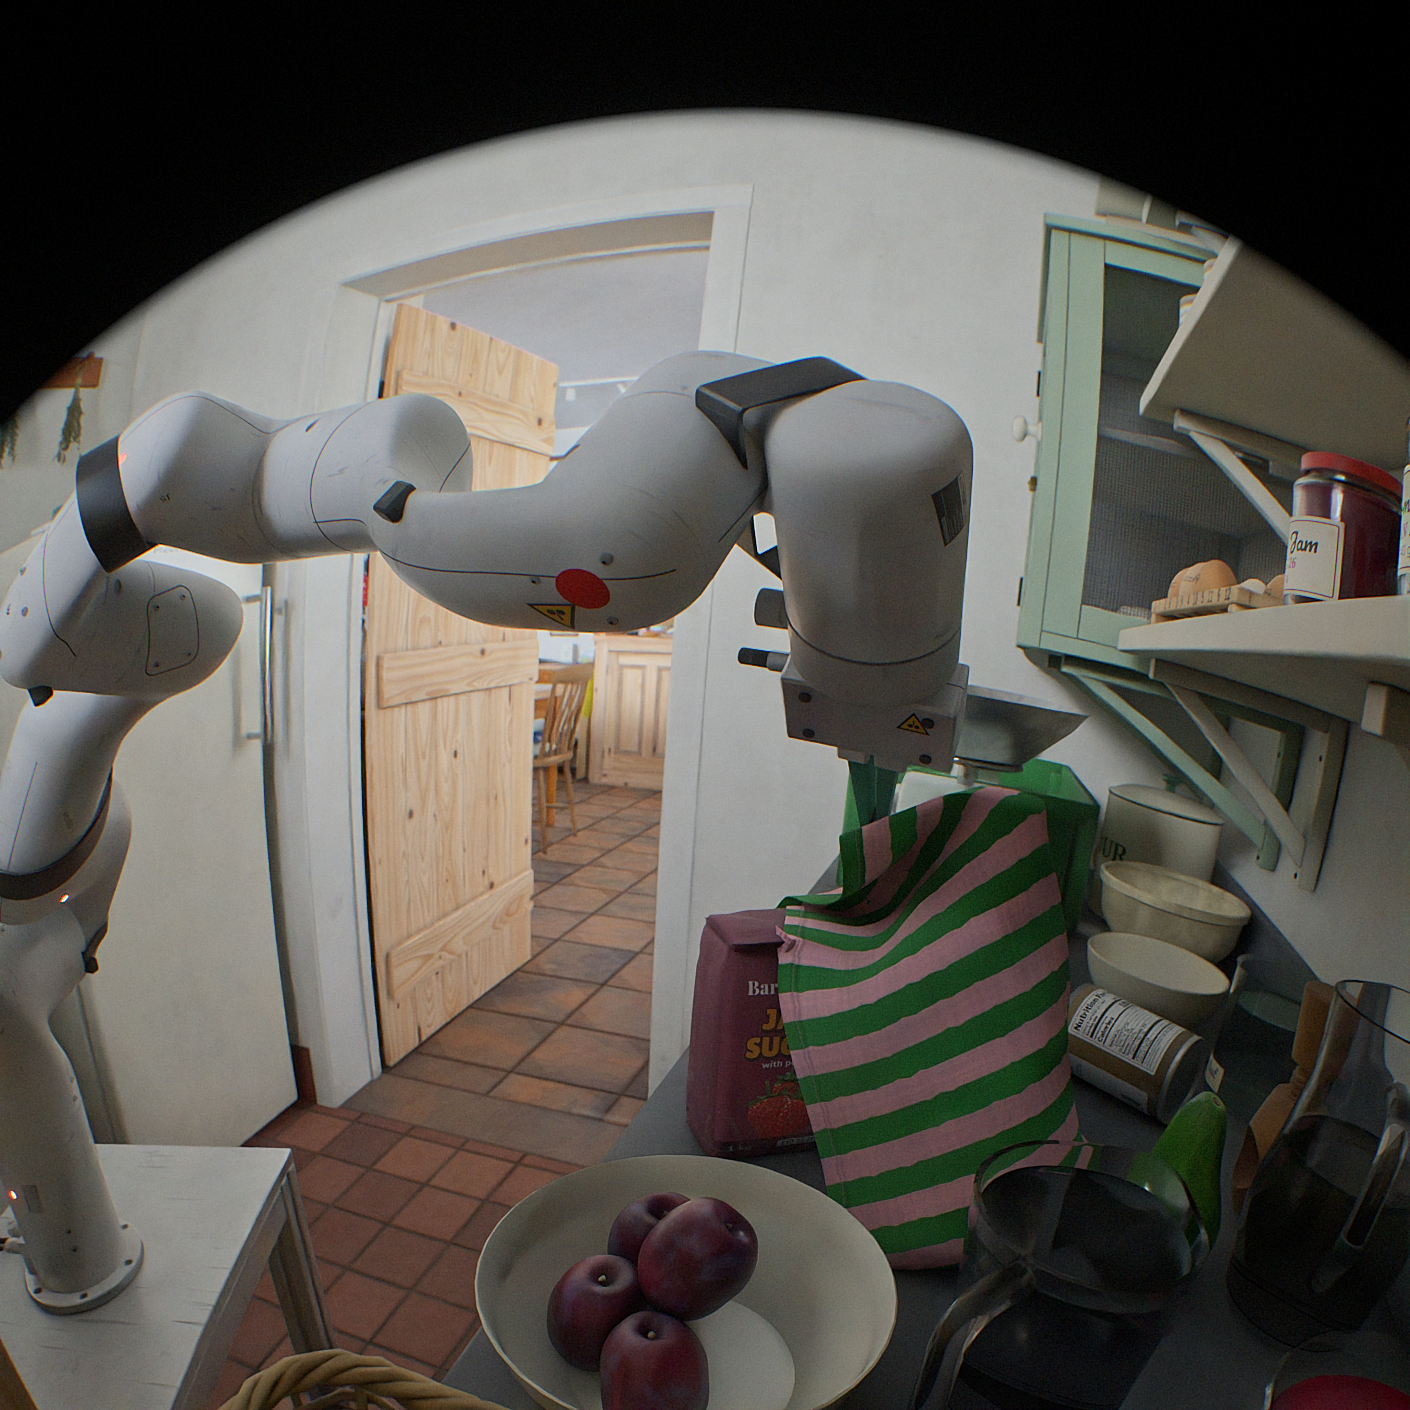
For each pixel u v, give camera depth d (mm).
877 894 551
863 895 558
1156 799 1040
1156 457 699
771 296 1024
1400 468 485
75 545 276
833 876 1170
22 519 1172
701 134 824
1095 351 641
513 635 2296
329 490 300
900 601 294
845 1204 522
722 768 1503
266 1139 2003
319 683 1646
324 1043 2046
